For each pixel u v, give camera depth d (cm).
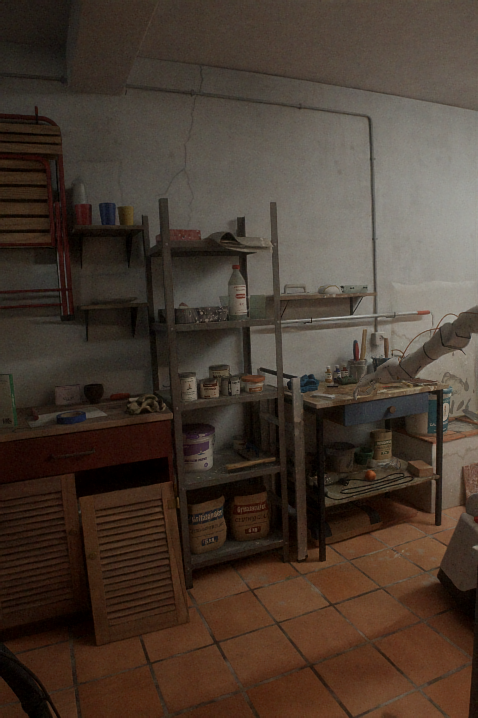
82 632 188.1
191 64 236.4
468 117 309.7
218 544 227.4
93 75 201.8
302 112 262.5
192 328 206.0
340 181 275.8
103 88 215.1
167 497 197.3
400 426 309.3
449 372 320.2
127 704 151.4
